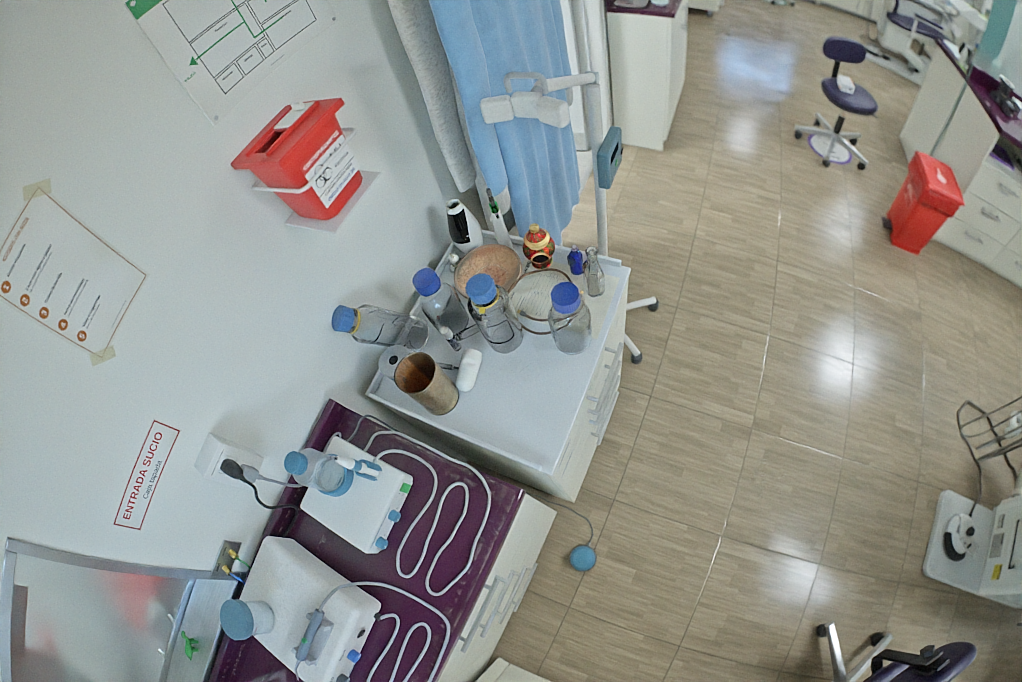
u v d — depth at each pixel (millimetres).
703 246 1898
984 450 1096
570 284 719
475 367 861
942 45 1134
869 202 1806
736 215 1941
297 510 747
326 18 507
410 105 787
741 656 1116
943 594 919
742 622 1176
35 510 280
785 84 2401
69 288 314
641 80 1877
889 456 1270
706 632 1195
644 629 1255
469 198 1132
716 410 1554
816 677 981
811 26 2859
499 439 817
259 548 709
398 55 694
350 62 603
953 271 1496
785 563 1230
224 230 518
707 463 1474
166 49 312
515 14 699
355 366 908
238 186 513
